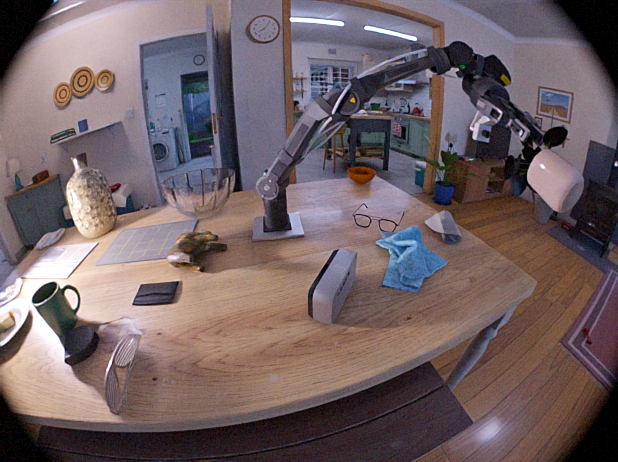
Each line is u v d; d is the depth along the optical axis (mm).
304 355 368
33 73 1360
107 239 699
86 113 1932
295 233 680
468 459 610
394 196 929
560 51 1639
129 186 2452
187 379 318
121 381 293
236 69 1793
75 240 700
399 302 458
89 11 1271
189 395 295
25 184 1893
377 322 420
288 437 479
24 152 1727
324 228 720
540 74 2113
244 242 665
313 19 3126
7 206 1683
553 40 1643
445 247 616
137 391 284
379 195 938
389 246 597
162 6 1667
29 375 238
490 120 365
